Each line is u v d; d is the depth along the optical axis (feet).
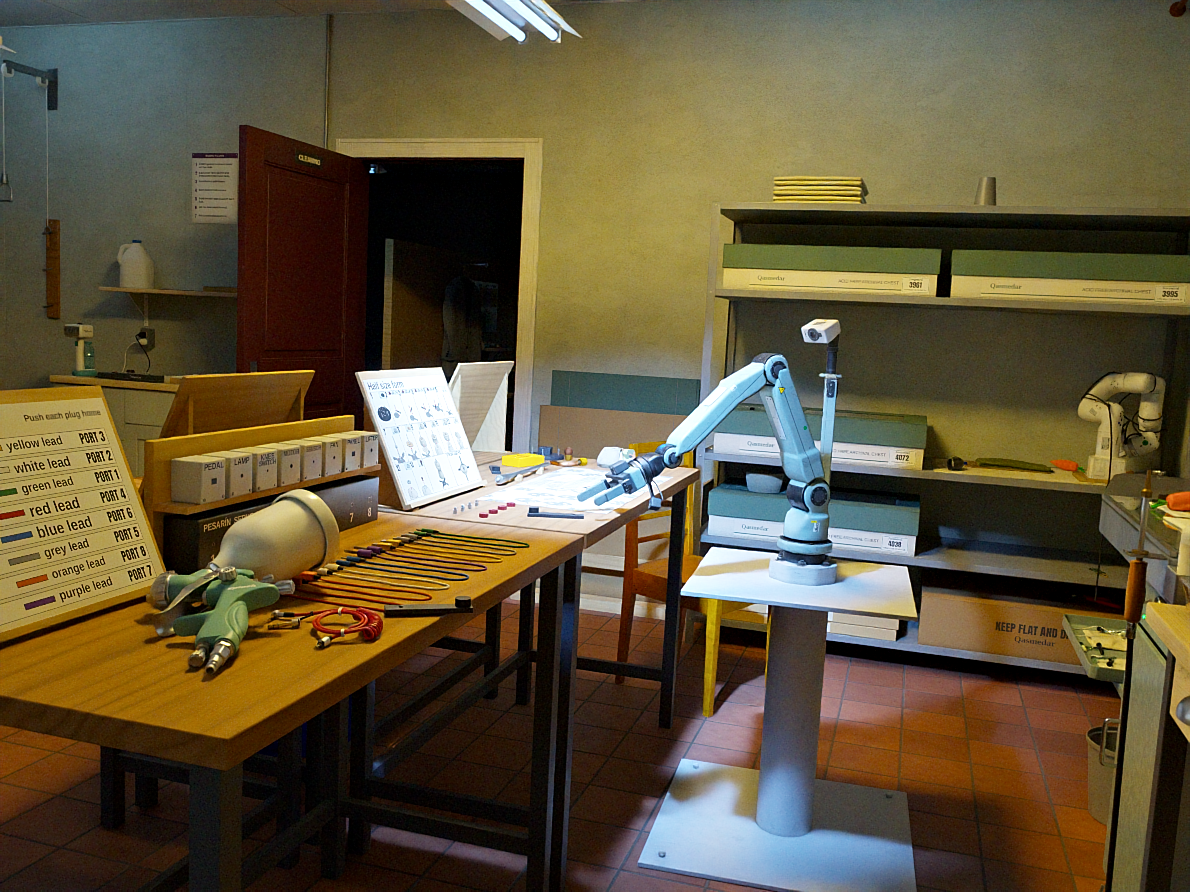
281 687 4.030
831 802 9.524
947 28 14.299
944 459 14.566
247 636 4.634
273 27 17.378
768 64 15.052
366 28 16.878
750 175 15.276
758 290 13.560
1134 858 6.704
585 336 16.261
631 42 15.615
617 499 8.801
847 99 14.774
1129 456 13.482
